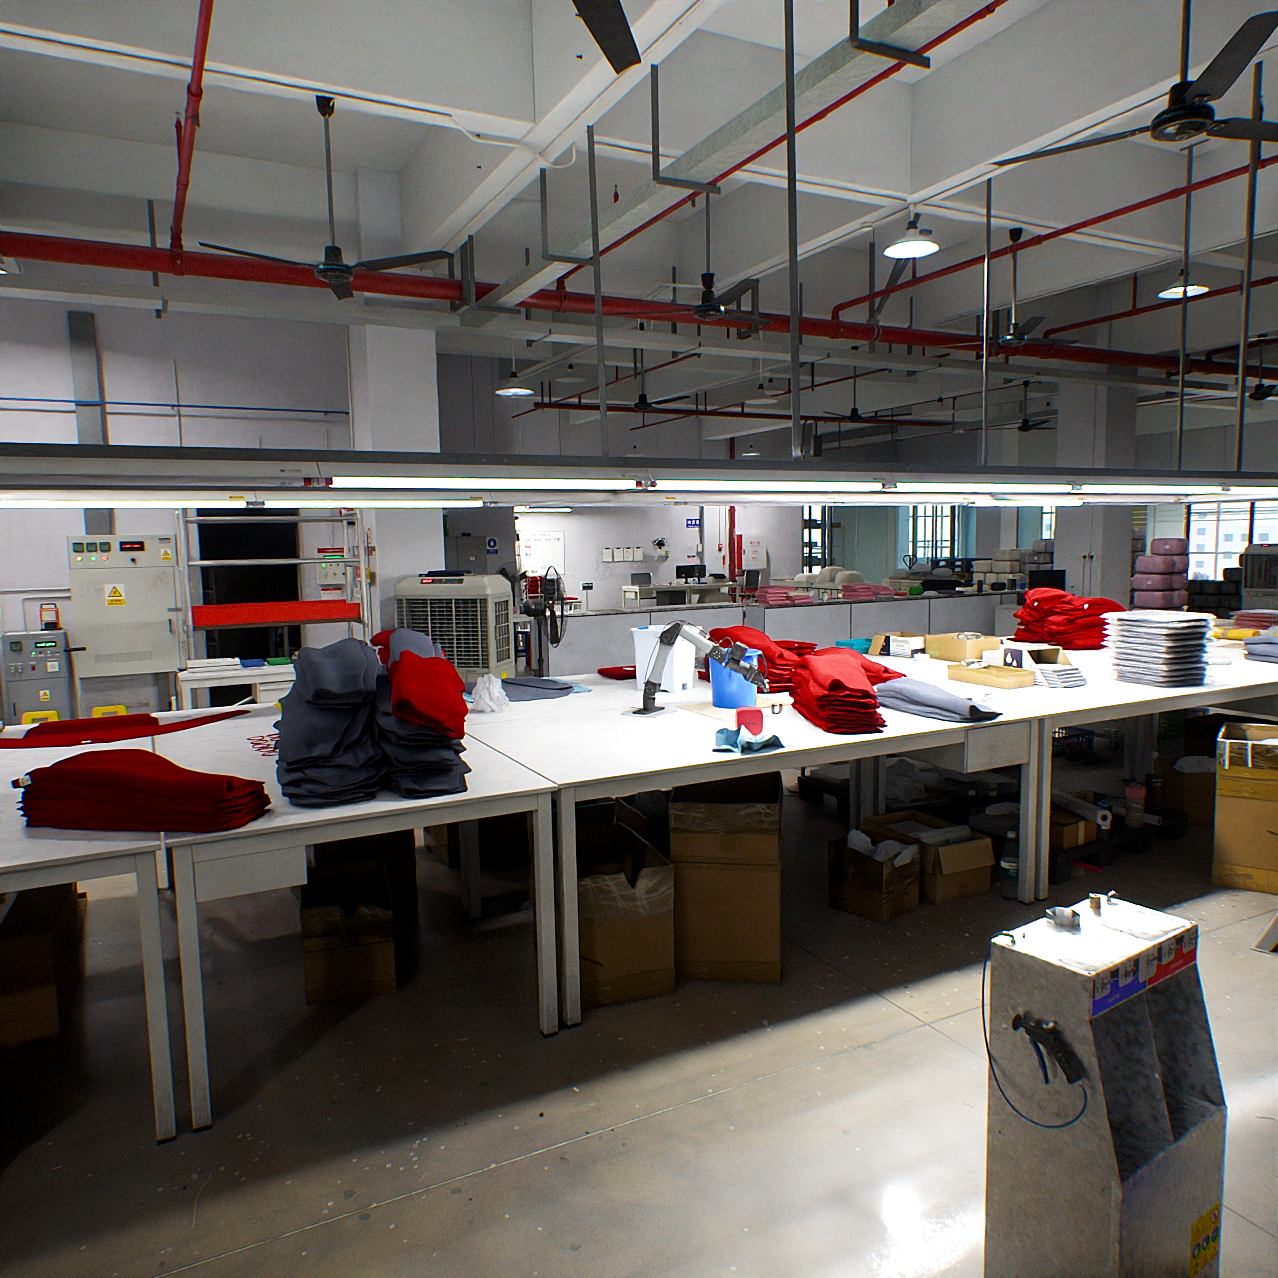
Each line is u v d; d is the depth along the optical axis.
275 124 7.249
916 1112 2.922
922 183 6.764
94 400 8.867
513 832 5.350
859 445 21.730
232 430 9.510
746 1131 2.844
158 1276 2.322
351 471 3.237
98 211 7.417
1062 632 6.781
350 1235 2.448
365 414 8.457
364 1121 2.929
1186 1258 2.146
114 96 6.750
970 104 6.345
